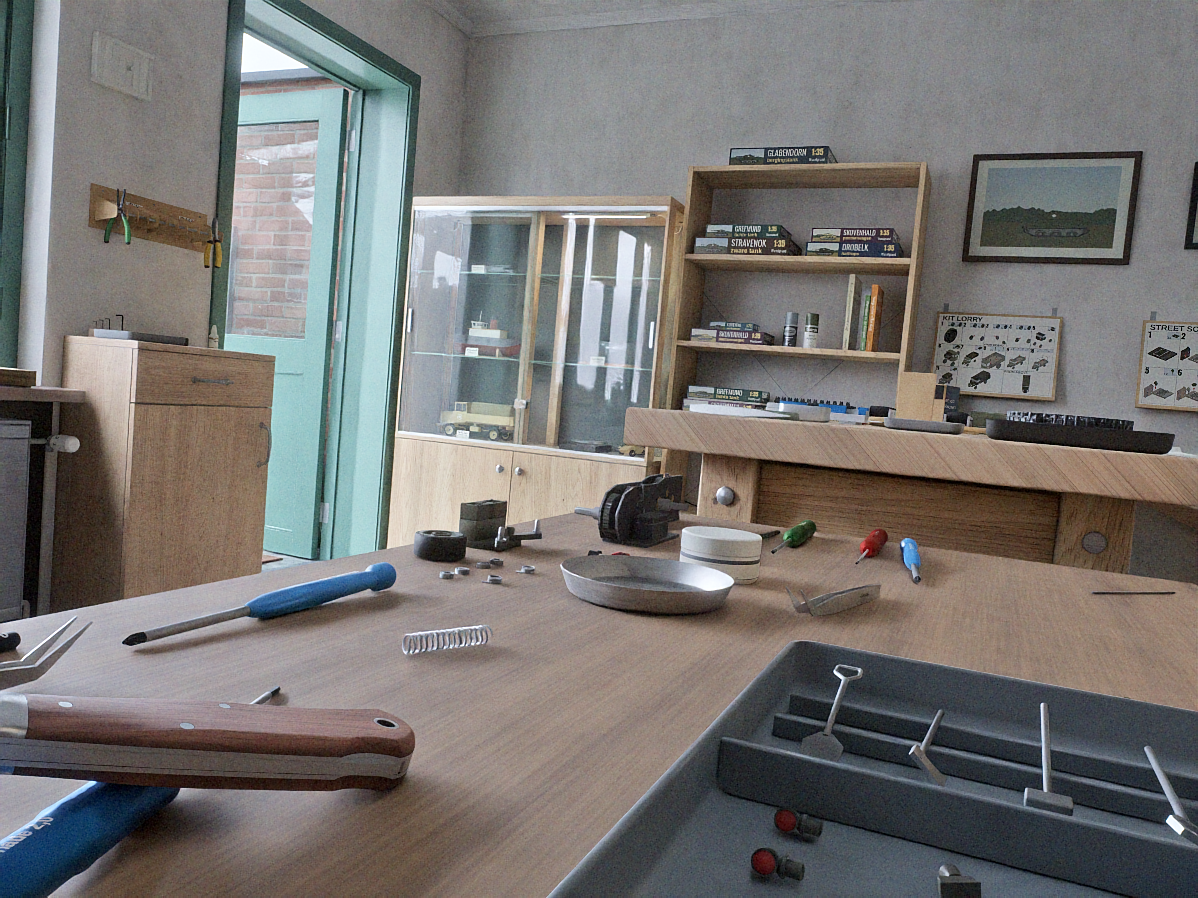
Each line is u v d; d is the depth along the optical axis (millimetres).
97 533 2600
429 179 4198
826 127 3735
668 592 459
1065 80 3394
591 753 278
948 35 3547
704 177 3723
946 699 331
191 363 2697
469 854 212
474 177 4381
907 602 557
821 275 3756
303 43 3561
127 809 196
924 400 1601
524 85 4266
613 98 4094
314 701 301
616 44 4083
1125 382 3340
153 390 2585
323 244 4123
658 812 204
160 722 202
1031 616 548
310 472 4180
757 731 294
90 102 2639
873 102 3661
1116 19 3325
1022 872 220
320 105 4115
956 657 434
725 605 503
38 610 2595
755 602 518
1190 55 3239
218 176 3083
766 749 245
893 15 3624
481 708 309
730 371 3914
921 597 578
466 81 4386
